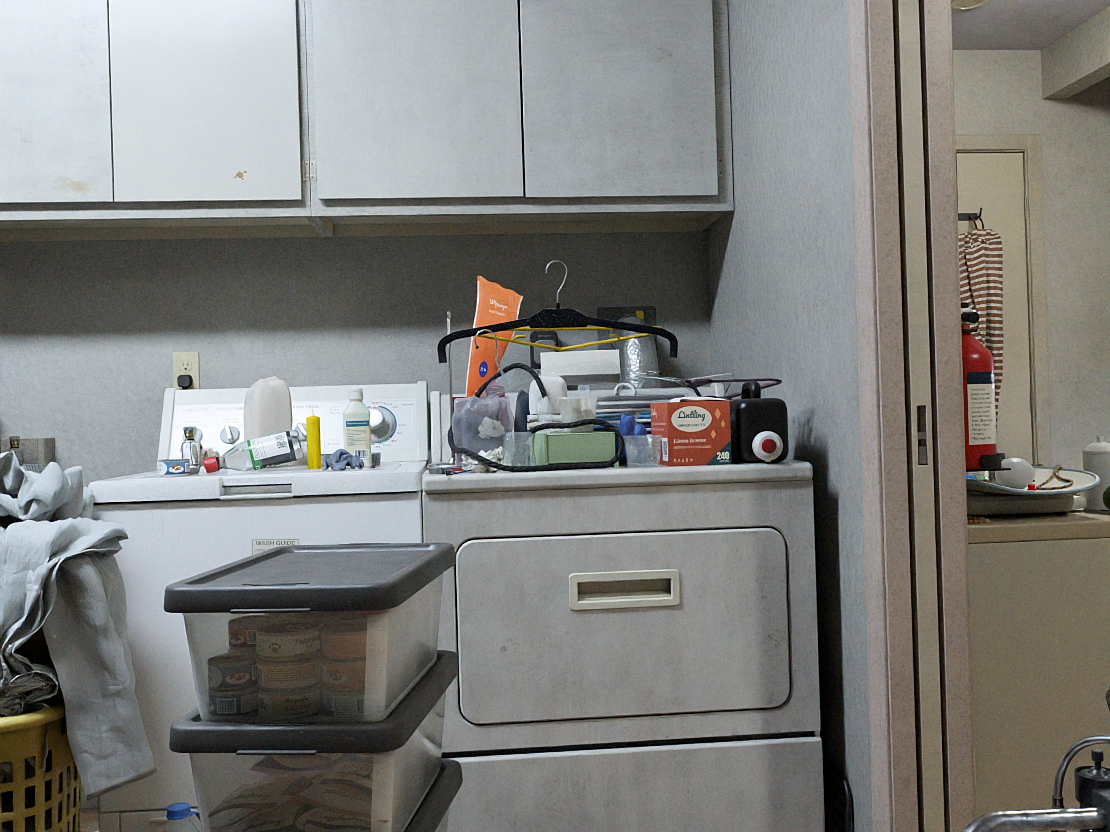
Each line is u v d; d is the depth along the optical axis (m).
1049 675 1.919
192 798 2.201
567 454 2.013
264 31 2.574
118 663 1.903
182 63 2.556
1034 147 4.236
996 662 1.910
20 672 1.816
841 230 1.953
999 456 1.893
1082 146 4.267
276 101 2.576
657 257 2.993
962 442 1.808
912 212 1.797
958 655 1.800
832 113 1.981
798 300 2.213
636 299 2.987
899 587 1.791
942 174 1.802
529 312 2.959
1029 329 4.251
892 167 1.794
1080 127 4.267
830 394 2.038
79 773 1.871
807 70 2.114
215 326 2.882
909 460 1.809
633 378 2.737
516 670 1.938
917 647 1.800
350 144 2.591
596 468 2.003
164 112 2.552
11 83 2.520
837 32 1.943
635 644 1.959
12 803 1.860
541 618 1.943
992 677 1.909
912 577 1.812
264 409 2.530
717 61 2.697
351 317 2.915
